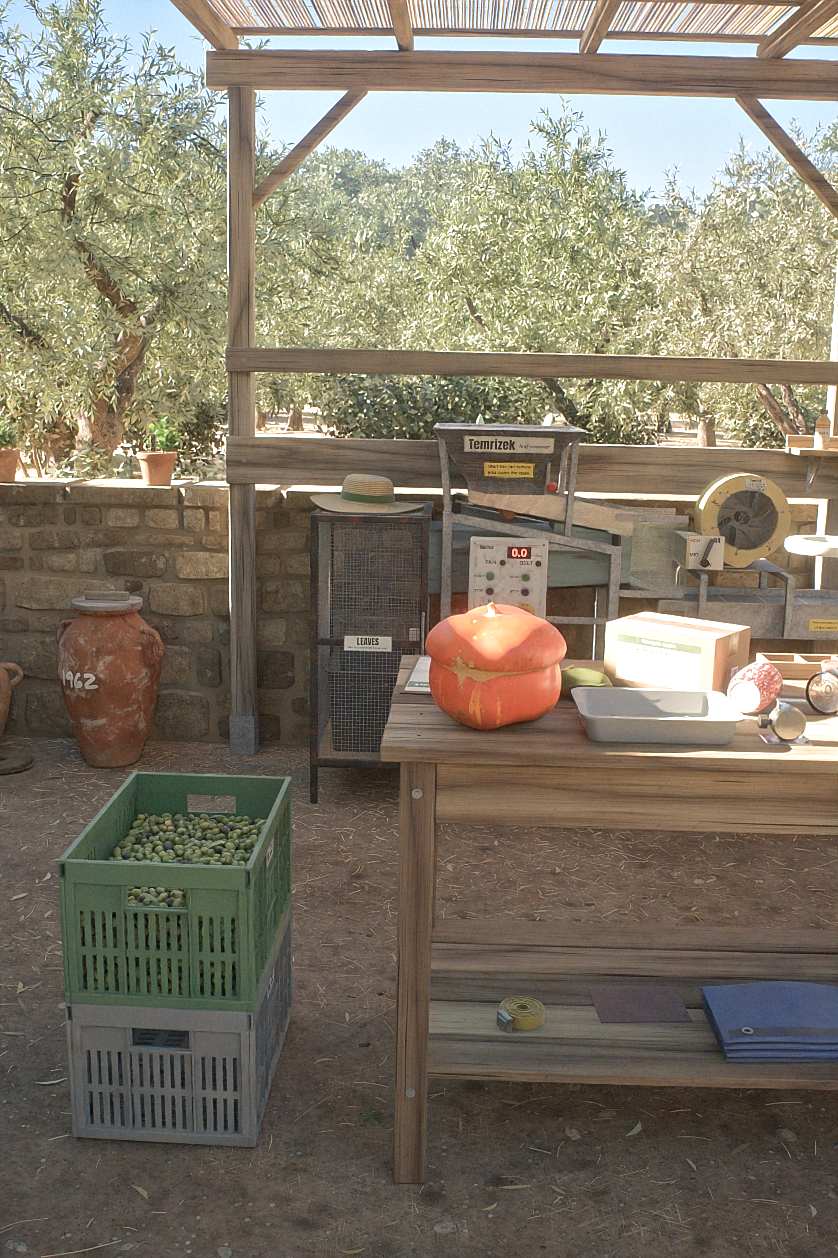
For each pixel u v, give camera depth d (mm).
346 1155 2246
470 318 24600
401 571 4677
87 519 4676
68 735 4878
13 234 9479
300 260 11843
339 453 4438
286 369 4385
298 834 3885
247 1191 2136
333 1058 2578
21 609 4783
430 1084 2490
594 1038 2238
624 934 2672
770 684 2196
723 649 2284
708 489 4171
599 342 16887
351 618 4738
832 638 4084
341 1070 2532
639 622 2400
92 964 2191
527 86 4186
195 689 4820
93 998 2195
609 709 2182
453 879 3553
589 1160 2244
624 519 4057
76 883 2152
